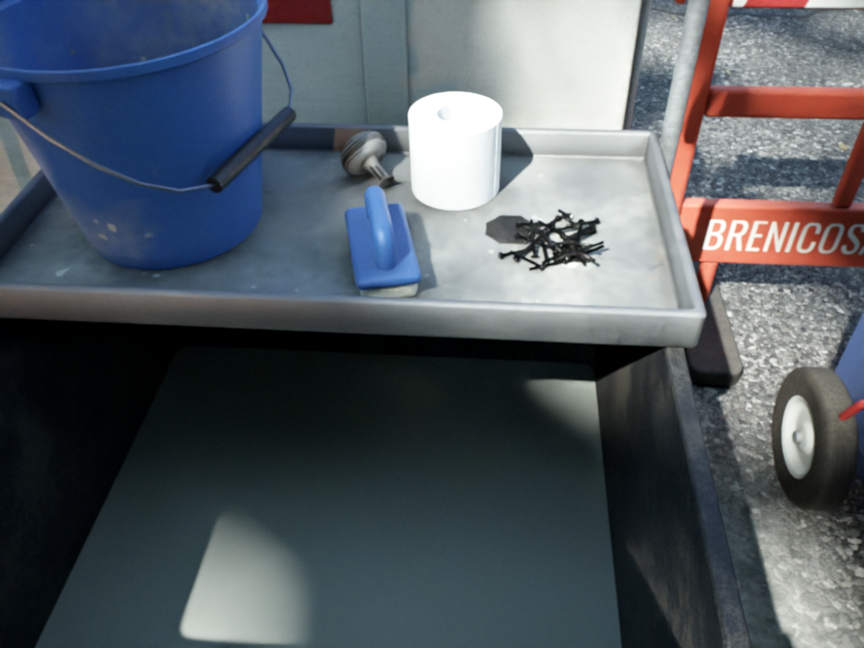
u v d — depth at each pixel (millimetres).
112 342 1074
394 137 1000
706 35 1157
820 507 1117
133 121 686
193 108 706
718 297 1527
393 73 1160
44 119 684
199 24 875
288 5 1115
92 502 1037
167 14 876
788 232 1388
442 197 901
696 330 721
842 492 1082
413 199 931
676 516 672
